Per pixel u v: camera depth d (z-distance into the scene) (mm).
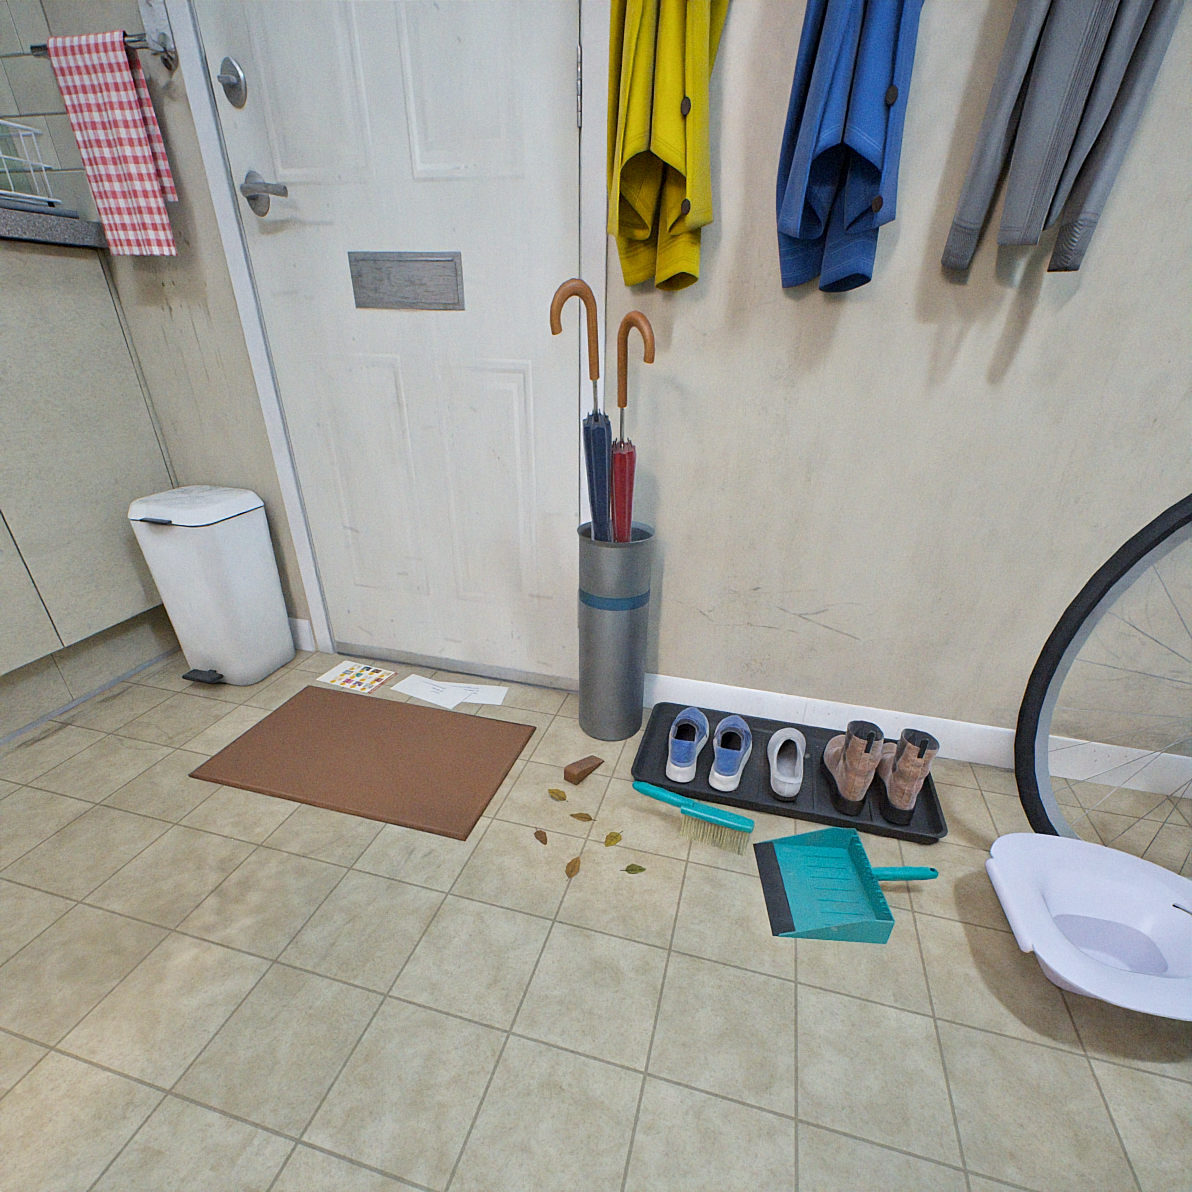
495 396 1434
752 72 1056
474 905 1135
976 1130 835
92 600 1619
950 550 1332
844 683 1544
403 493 1622
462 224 1286
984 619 1381
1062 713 1433
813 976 1026
